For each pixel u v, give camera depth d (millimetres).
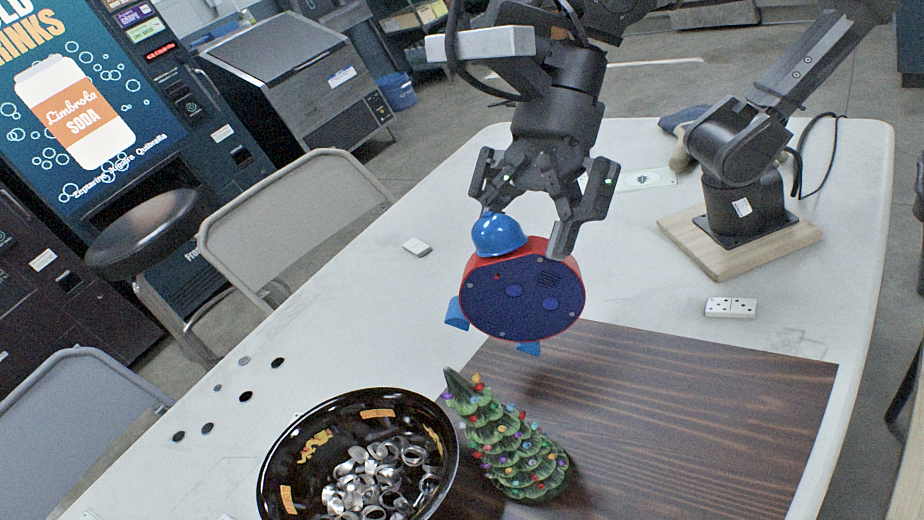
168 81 2067
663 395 490
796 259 559
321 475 524
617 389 516
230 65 2573
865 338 451
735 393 461
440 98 3721
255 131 2898
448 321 512
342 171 1360
